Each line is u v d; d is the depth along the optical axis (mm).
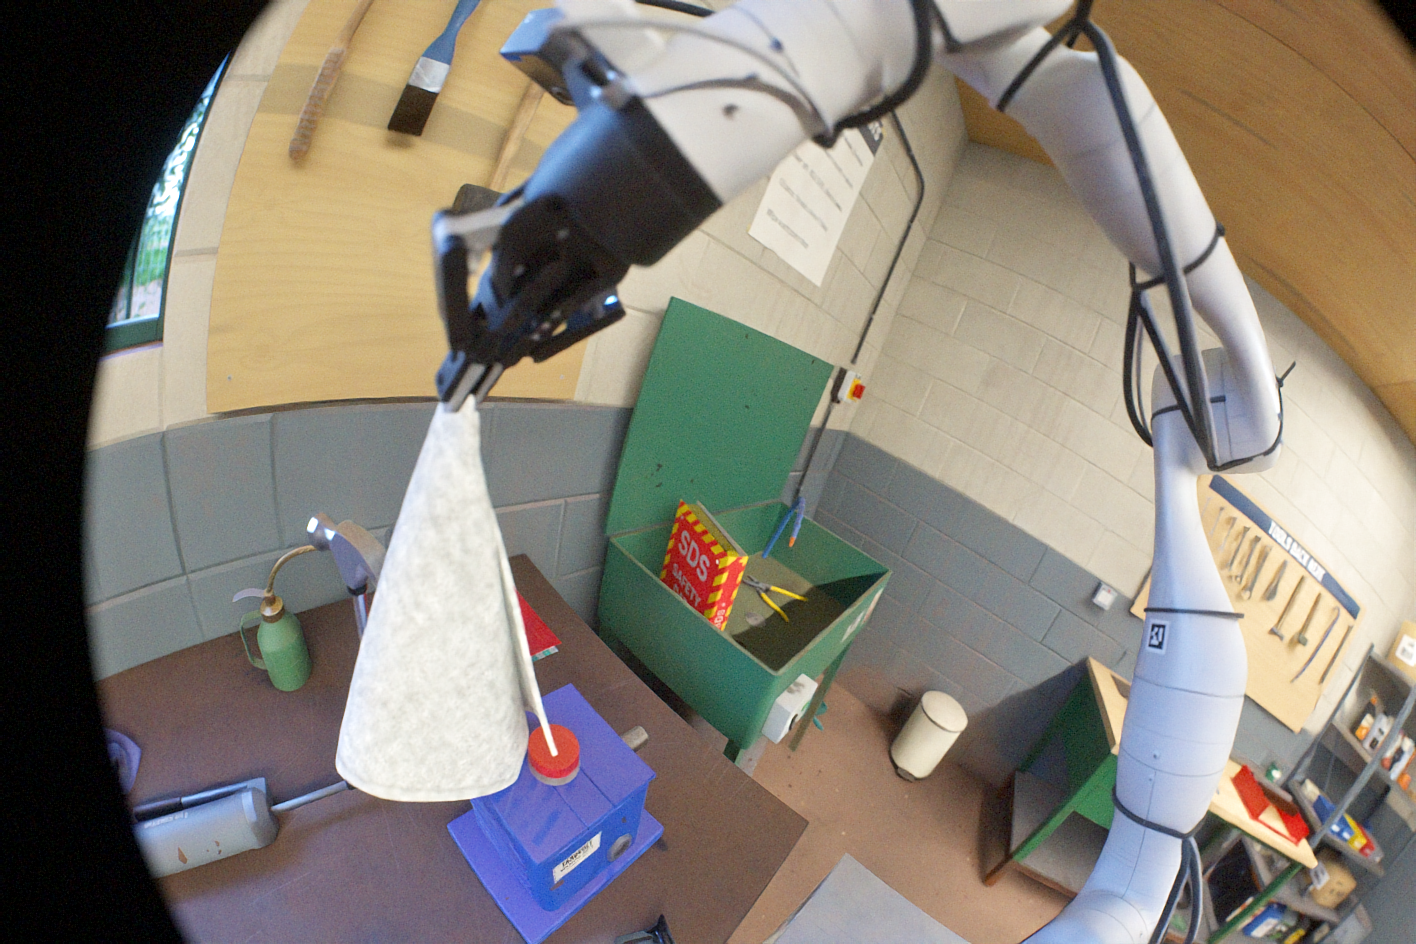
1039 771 1950
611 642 1046
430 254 354
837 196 1098
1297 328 1080
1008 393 1780
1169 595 233
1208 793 192
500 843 275
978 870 1530
